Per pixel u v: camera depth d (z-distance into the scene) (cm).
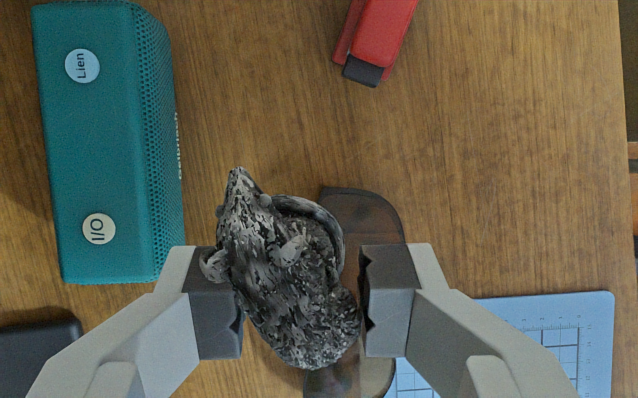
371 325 9.3
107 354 7.2
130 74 23.3
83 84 23.3
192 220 31.5
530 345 7.4
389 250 9.8
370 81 27.0
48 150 23.7
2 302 32.0
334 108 30.6
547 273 32.8
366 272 9.2
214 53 29.9
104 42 23.0
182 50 29.8
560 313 32.9
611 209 32.2
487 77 30.6
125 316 8.0
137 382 7.0
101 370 6.9
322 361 8.4
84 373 6.9
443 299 8.4
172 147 27.6
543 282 32.8
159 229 25.4
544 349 7.3
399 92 30.6
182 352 8.9
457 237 32.2
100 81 23.3
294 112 30.6
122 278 24.8
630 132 69.8
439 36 30.1
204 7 29.5
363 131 30.9
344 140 31.0
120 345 7.4
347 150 31.1
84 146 23.7
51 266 31.7
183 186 31.1
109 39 23.0
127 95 23.4
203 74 30.1
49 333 31.1
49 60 23.0
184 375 9.2
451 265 32.5
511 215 32.1
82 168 23.9
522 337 7.5
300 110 30.6
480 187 31.7
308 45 30.0
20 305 32.0
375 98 30.6
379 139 31.0
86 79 23.0
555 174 31.7
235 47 29.9
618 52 30.6
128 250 24.6
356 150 31.1
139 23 23.7
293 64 30.1
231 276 7.0
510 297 32.7
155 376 8.4
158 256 25.5
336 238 11.7
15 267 31.6
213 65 30.0
